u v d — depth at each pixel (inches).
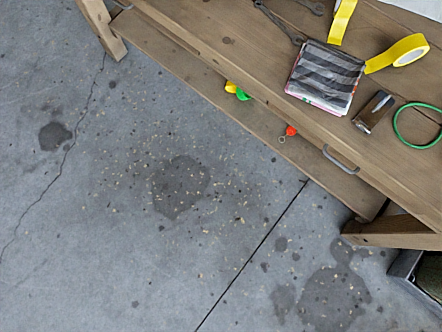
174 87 64.72
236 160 60.41
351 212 57.67
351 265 55.08
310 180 59.34
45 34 68.32
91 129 62.15
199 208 57.87
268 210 57.78
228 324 52.47
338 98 26.19
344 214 57.57
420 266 49.60
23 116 62.93
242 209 57.83
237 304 53.34
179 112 63.17
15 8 70.24
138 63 66.29
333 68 27.18
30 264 55.08
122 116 62.93
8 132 61.97
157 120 62.69
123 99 63.96
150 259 55.37
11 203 58.07
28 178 59.39
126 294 53.76
